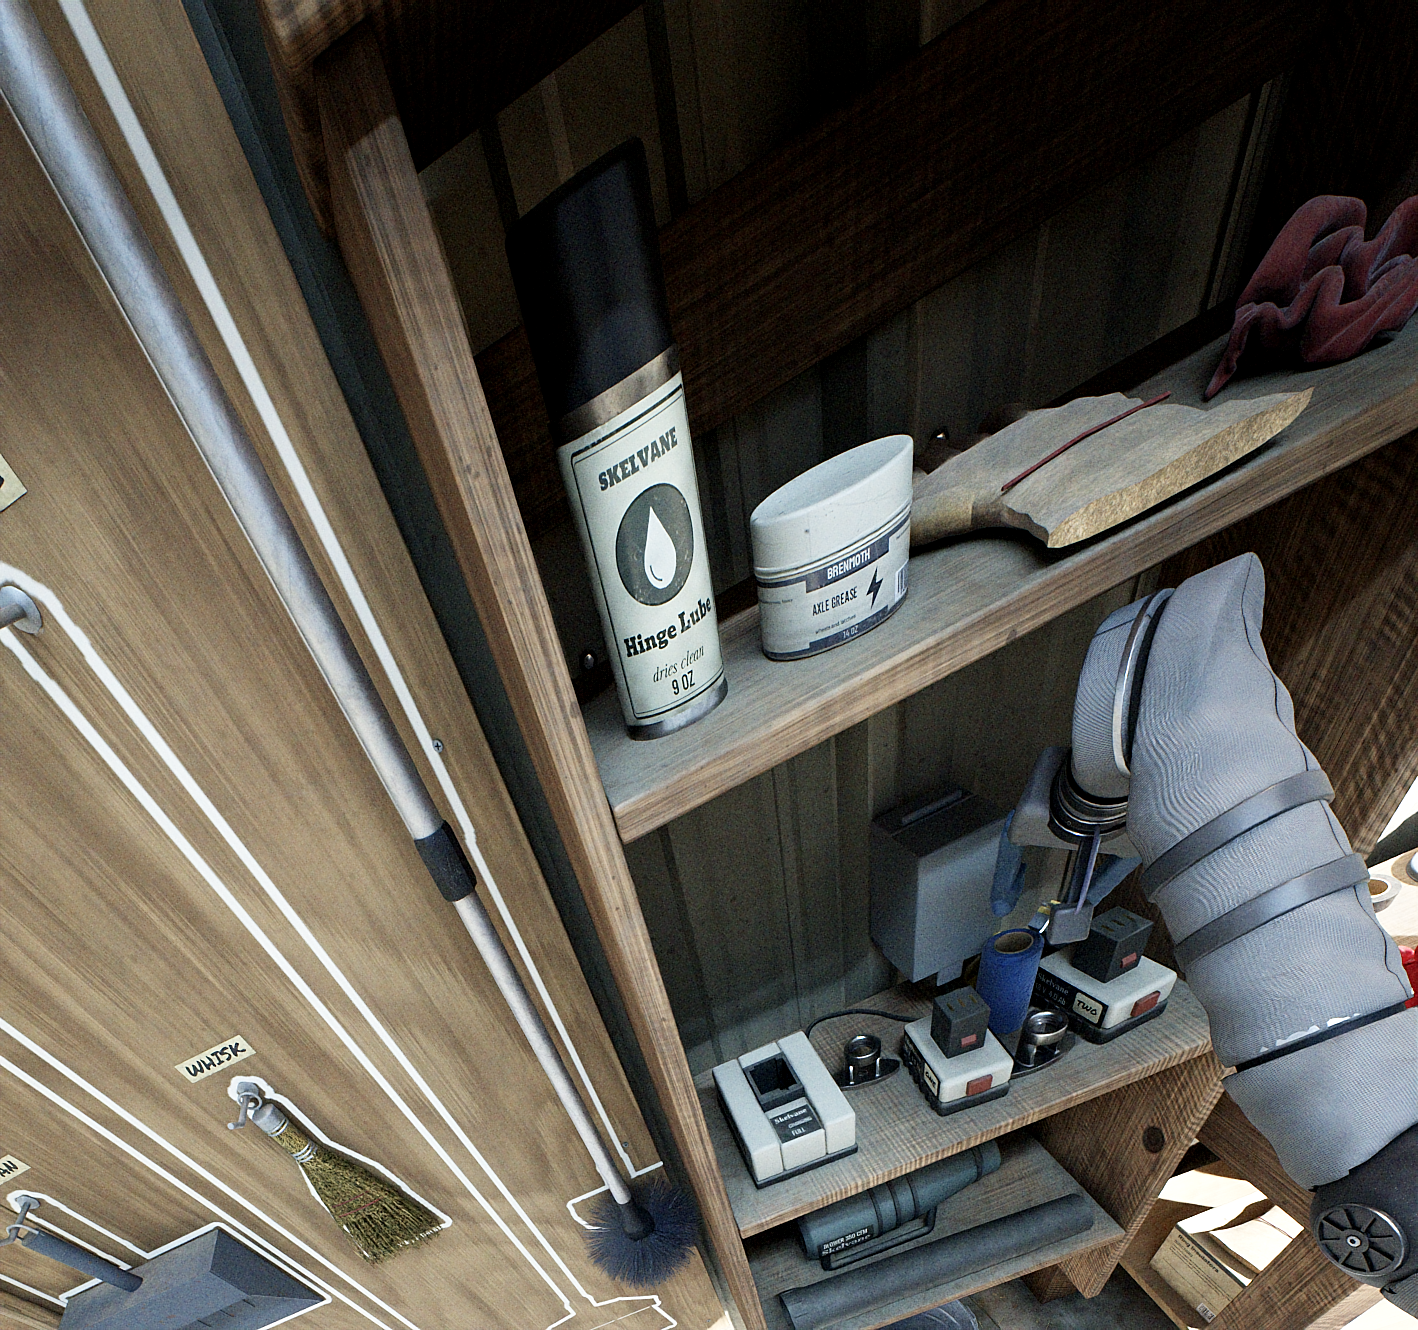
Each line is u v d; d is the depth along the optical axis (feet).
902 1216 3.194
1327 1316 2.689
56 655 1.443
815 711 1.142
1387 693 1.455
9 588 1.351
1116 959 2.069
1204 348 1.334
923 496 1.303
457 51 0.806
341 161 0.689
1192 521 1.050
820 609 1.169
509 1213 3.234
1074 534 1.039
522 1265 3.597
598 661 1.780
